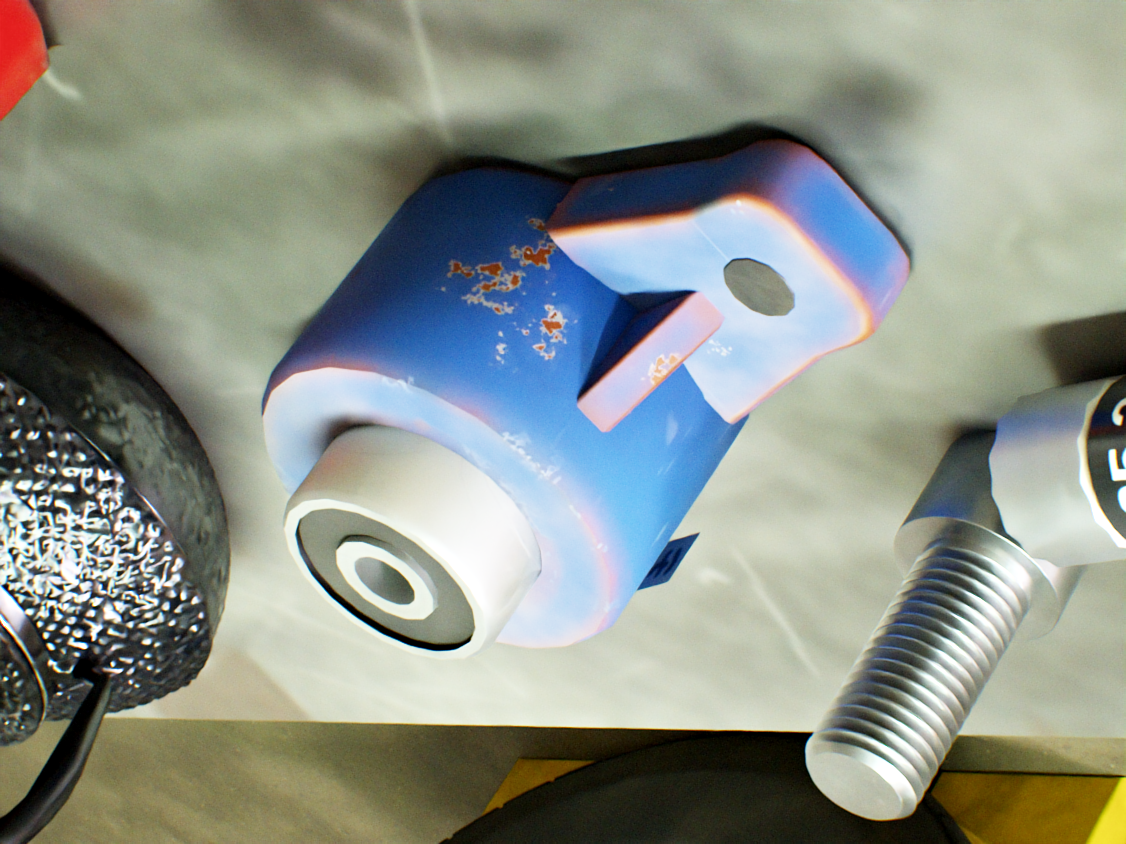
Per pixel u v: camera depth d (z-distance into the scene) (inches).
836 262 19.37
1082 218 18.80
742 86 19.49
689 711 25.47
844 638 23.51
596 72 20.11
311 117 22.07
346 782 116.50
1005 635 20.29
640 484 20.52
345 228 22.87
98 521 24.77
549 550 20.72
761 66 19.27
